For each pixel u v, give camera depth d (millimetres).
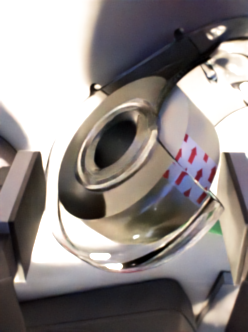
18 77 176
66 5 151
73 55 167
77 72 173
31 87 180
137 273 302
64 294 331
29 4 152
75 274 306
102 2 150
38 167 140
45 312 325
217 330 351
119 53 166
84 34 160
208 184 136
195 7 151
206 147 136
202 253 279
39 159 142
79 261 291
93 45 163
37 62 170
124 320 295
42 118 193
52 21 156
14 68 173
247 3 149
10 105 187
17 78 176
